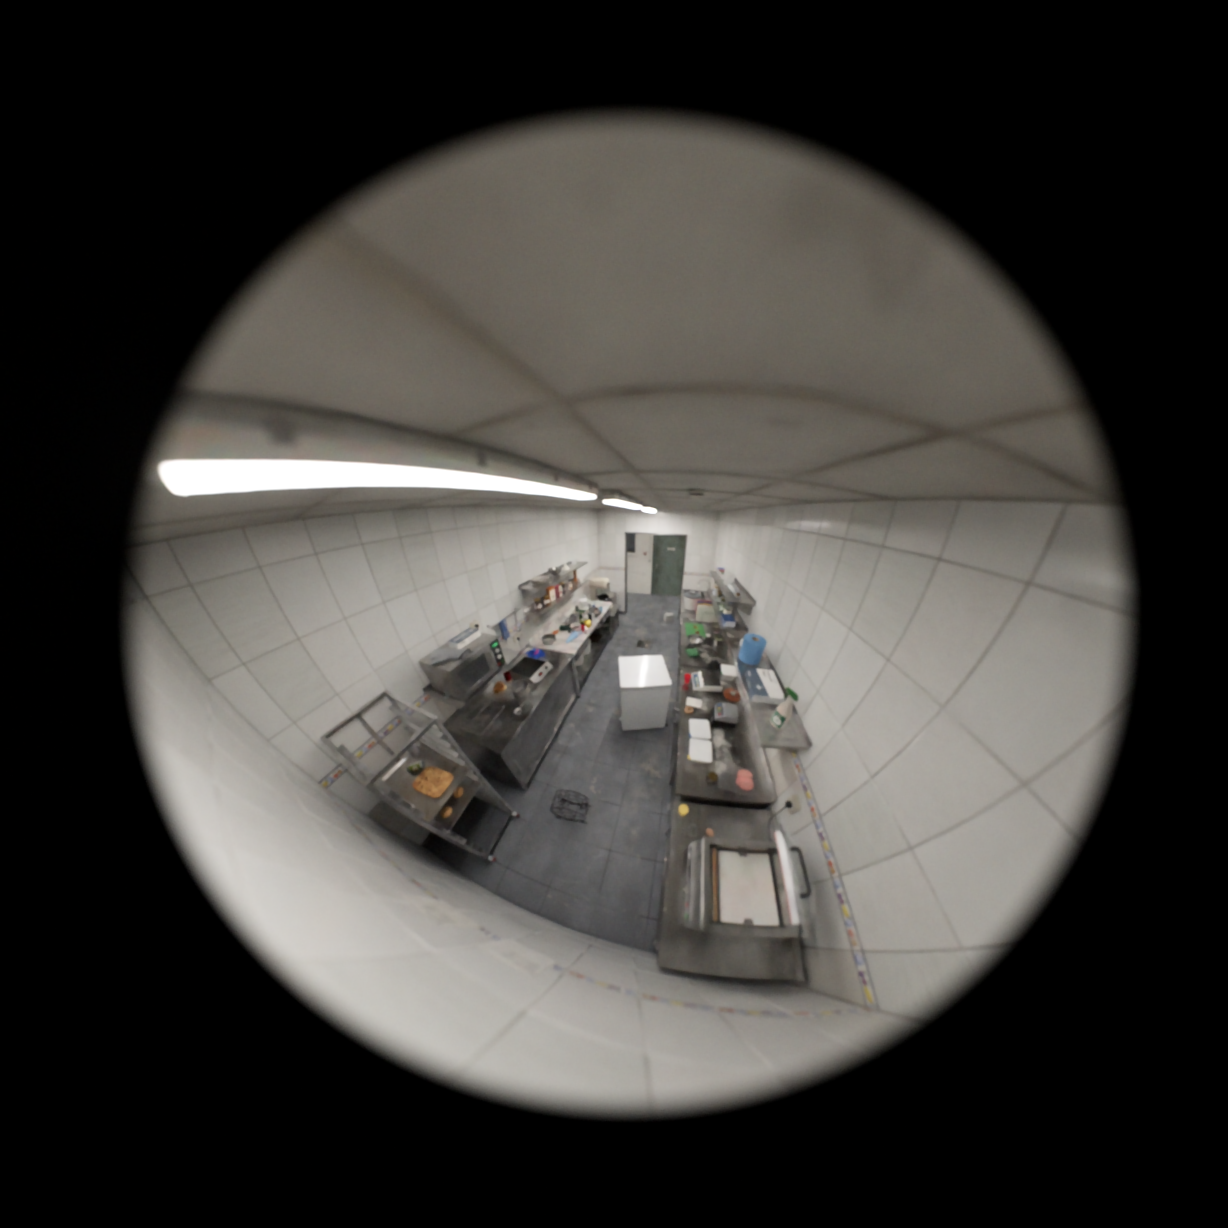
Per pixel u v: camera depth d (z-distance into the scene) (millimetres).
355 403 146
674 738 2109
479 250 54
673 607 6313
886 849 399
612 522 4895
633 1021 194
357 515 886
